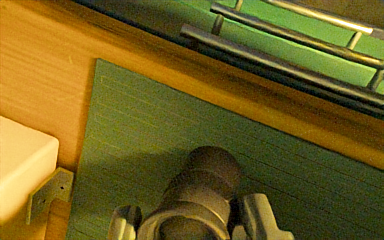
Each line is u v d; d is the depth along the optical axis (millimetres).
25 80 201
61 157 220
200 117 176
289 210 187
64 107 202
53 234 255
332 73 392
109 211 226
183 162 192
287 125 169
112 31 194
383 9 897
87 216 233
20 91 205
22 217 202
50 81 196
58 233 253
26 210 203
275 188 183
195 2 499
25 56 193
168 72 174
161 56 185
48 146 199
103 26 196
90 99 191
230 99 171
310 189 177
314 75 244
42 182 205
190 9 458
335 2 914
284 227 192
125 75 178
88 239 242
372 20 912
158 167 199
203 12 465
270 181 182
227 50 252
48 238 258
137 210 154
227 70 196
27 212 203
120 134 196
